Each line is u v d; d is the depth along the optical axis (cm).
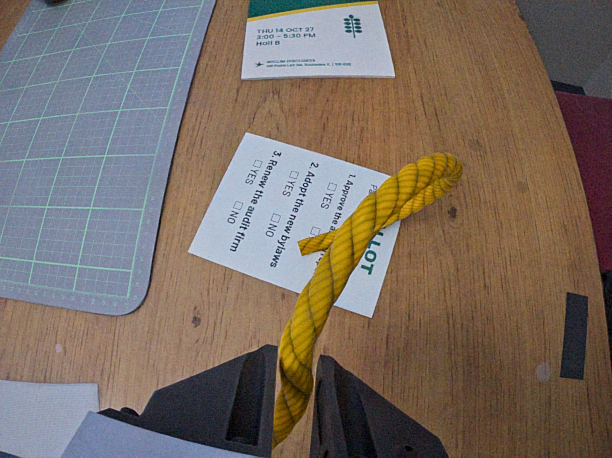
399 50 36.2
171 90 34.6
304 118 33.3
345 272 12.6
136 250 29.0
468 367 25.6
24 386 25.2
